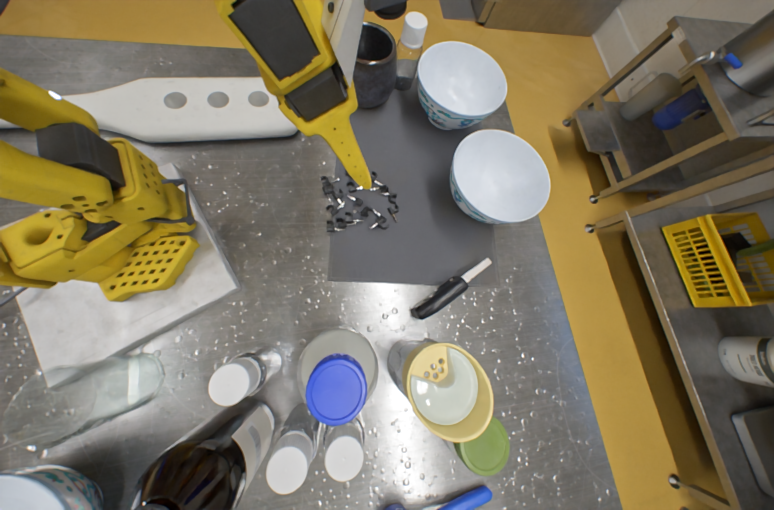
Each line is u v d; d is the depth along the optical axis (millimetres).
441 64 337
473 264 308
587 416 283
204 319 256
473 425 169
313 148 325
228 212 288
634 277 1385
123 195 163
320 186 312
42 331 222
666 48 1519
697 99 1139
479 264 291
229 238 280
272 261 280
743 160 1184
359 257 291
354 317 276
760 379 977
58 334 223
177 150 299
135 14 1391
